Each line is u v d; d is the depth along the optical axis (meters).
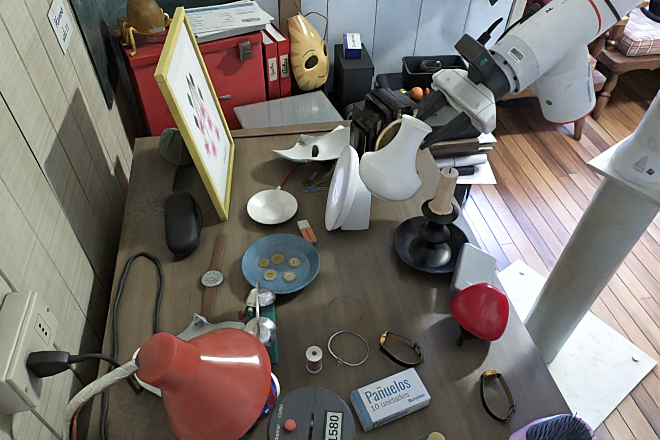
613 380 1.551
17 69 0.726
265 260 0.908
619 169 1.068
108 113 1.165
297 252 0.926
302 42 1.352
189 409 0.420
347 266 0.911
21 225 0.676
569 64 0.715
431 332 0.816
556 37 0.682
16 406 0.575
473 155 1.513
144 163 1.110
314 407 0.554
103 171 1.065
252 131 1.208
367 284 0.883
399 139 0.715
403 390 0.716
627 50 2.411
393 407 0.698
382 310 0.844
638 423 1.471
